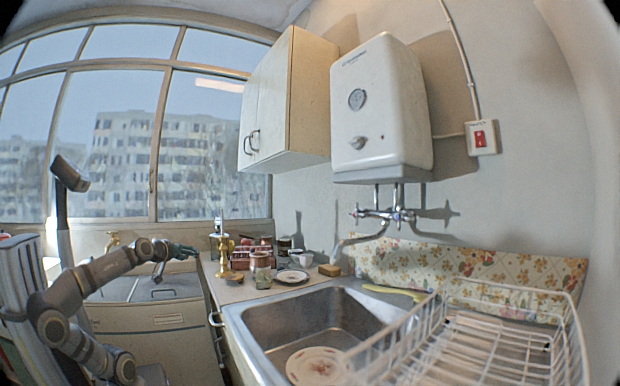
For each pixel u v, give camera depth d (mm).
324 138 785
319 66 767
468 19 352
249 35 1225
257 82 957
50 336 99
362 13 690
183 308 656
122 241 828
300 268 897
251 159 978
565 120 210
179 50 987
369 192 736
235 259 846
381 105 454
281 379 276
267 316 565
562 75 181
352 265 801
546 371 126
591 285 129
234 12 1059
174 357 605
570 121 198
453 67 439
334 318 699
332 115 607
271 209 1429
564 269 221
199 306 695
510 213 356
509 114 336
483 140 385
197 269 1086
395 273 636
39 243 203
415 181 516
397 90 422
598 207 143
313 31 1005
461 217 467
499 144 371
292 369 457
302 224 1109
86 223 700
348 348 570
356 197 789
